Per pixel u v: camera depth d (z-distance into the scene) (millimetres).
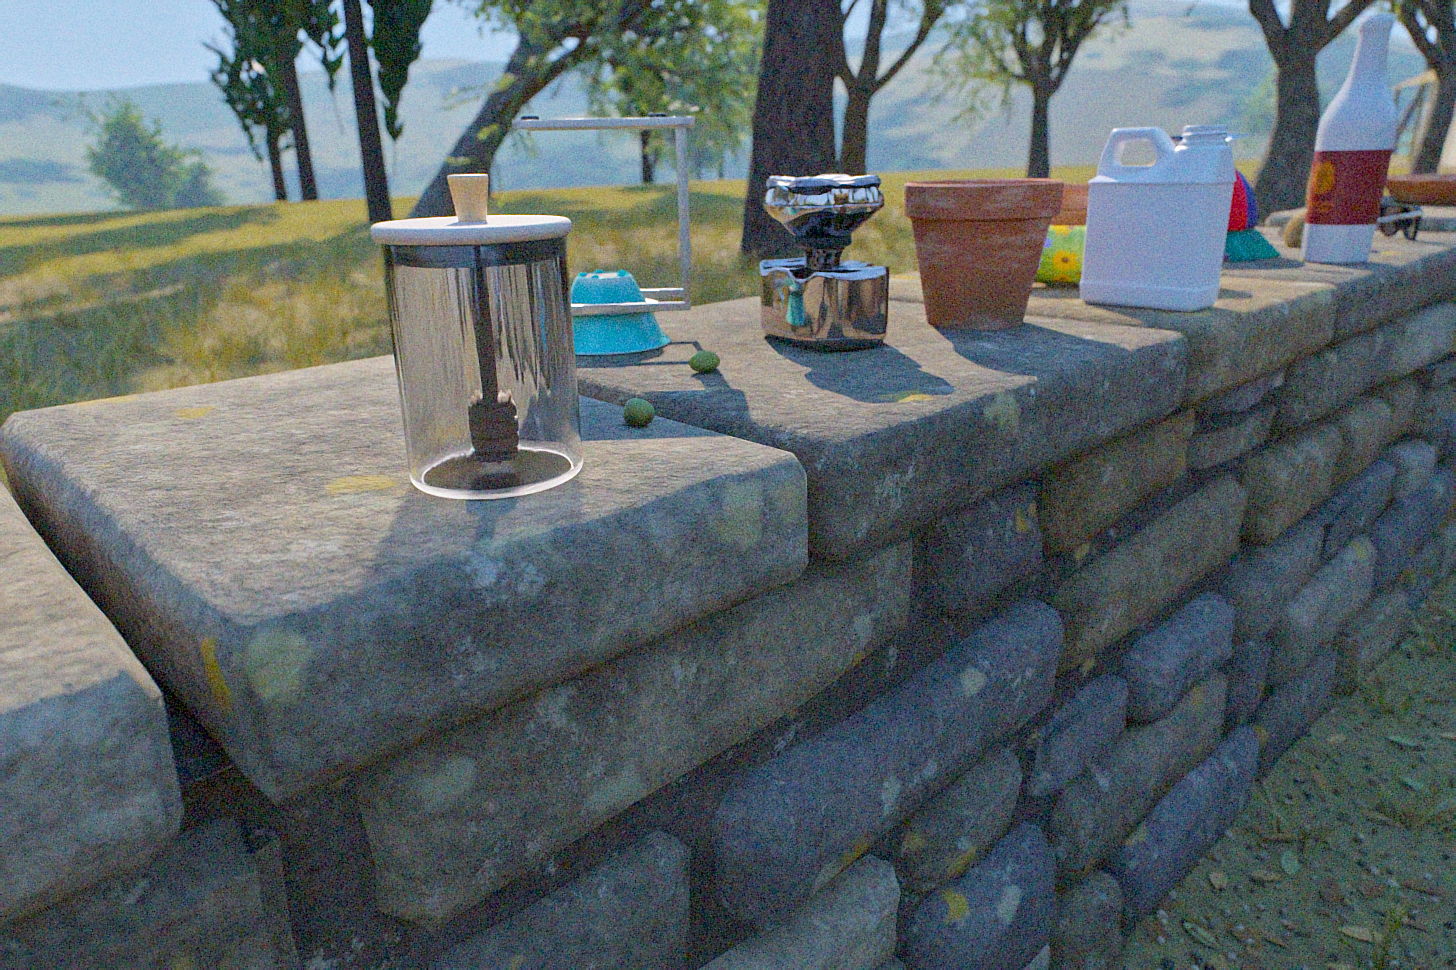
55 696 302
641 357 769
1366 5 7703
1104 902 1021
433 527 424
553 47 8140
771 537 506
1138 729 1061
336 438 564
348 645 359
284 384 703
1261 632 1164
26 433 595
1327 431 1219
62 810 304
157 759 327
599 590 432
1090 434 730
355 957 447
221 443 558
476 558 395
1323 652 1533
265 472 505
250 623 340
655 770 520
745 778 608
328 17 13107
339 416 612
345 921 439
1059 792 963
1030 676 782
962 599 706
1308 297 1007
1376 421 1318
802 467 520
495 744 450
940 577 703
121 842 319
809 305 760
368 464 514
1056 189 806
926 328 861
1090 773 991
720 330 876
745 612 564
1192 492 1033
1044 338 805
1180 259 897
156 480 495
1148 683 995
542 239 434
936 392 638
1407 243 1434
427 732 394
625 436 554
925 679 721
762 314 829
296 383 706
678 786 574
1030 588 827
